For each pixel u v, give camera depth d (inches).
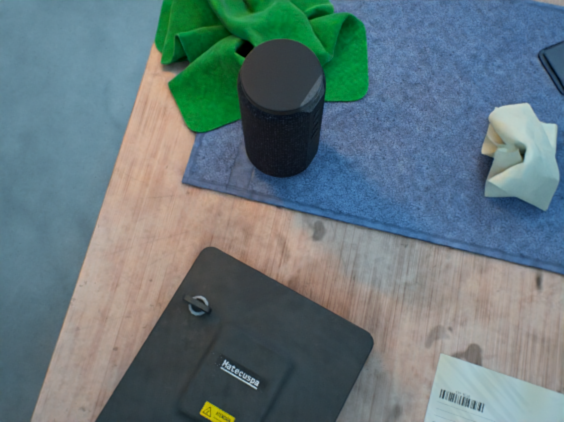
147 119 30.62
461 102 30.77
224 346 24.92
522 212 29.14
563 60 31.15
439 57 31.49
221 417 24.12
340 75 31.07
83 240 61.31
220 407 24.25
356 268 28.49
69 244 61.19
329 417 24.44
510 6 32.35
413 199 29.30
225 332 25.08
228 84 30.27
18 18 68.52
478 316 27.89
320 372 24.93
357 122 30.44
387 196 29.34
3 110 65.33
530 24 32.04
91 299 28.03
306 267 28.49
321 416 24.45
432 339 27.58
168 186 29.61
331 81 30.97
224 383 24.50
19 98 65.75
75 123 64.96
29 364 57.88
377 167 29.76
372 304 28.01
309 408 24.54
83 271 28.40
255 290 25.88
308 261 28.57
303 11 32.09
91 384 26.97
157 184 29.64
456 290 28.22
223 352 24.85
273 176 29.06
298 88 23.56
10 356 58.09
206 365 24.70
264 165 28.16
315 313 25.61
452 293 28.18
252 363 24.73
